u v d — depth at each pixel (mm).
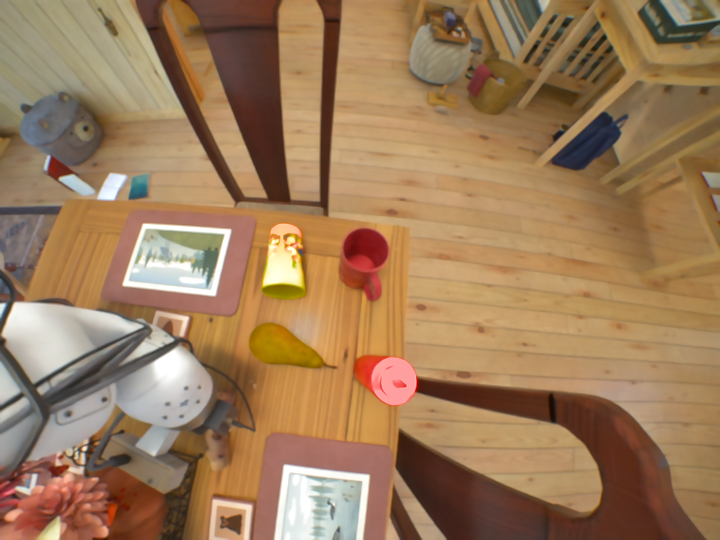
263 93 464
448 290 1207
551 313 1173
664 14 702
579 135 1176
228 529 324
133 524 243
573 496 954
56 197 1385
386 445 360
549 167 1411
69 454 346
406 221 1303
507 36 1456
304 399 378
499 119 1510
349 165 1396
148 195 1361
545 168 1407
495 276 1224
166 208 464
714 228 910
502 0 1483
